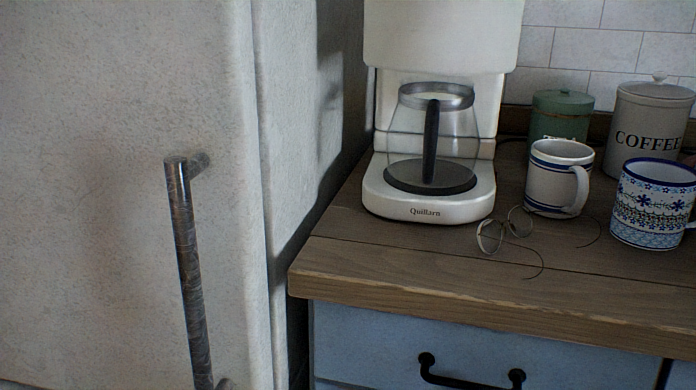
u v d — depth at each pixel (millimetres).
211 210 607
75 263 693
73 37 562
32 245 698
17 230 694
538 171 779
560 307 603
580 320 595
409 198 756
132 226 645
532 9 1050
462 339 686
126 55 556
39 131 622
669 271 672
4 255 719
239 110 555
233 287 644
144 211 631
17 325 770
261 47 587
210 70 539
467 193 772
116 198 634
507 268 673
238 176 583
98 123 598
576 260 692
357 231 753
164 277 665
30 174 651
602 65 1059
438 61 671
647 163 755
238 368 696
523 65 1095
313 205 837
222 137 567
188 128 572
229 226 610
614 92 1074
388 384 746
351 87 979
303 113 741
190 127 571
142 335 715
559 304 608
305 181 784
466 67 672
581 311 597
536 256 700
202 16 519
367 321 712
